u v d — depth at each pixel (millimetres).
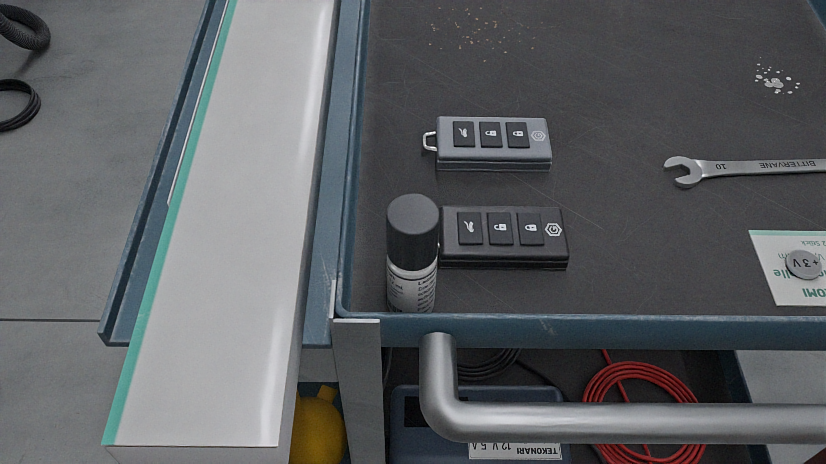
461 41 537
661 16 564
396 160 455
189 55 503
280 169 399
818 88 511
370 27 546
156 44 1851
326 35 480
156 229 414
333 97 492
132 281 391
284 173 397
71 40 1854
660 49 536
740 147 470
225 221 374
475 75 511
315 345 370
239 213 378
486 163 444
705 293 394
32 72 1768
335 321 345
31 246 1423
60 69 1778
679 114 490
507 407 331
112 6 1955
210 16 549
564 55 529
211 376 317
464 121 455
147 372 318
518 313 383
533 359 732
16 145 1603
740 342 368
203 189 388
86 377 1244
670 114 489
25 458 1149
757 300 392
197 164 400
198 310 339
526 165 445
